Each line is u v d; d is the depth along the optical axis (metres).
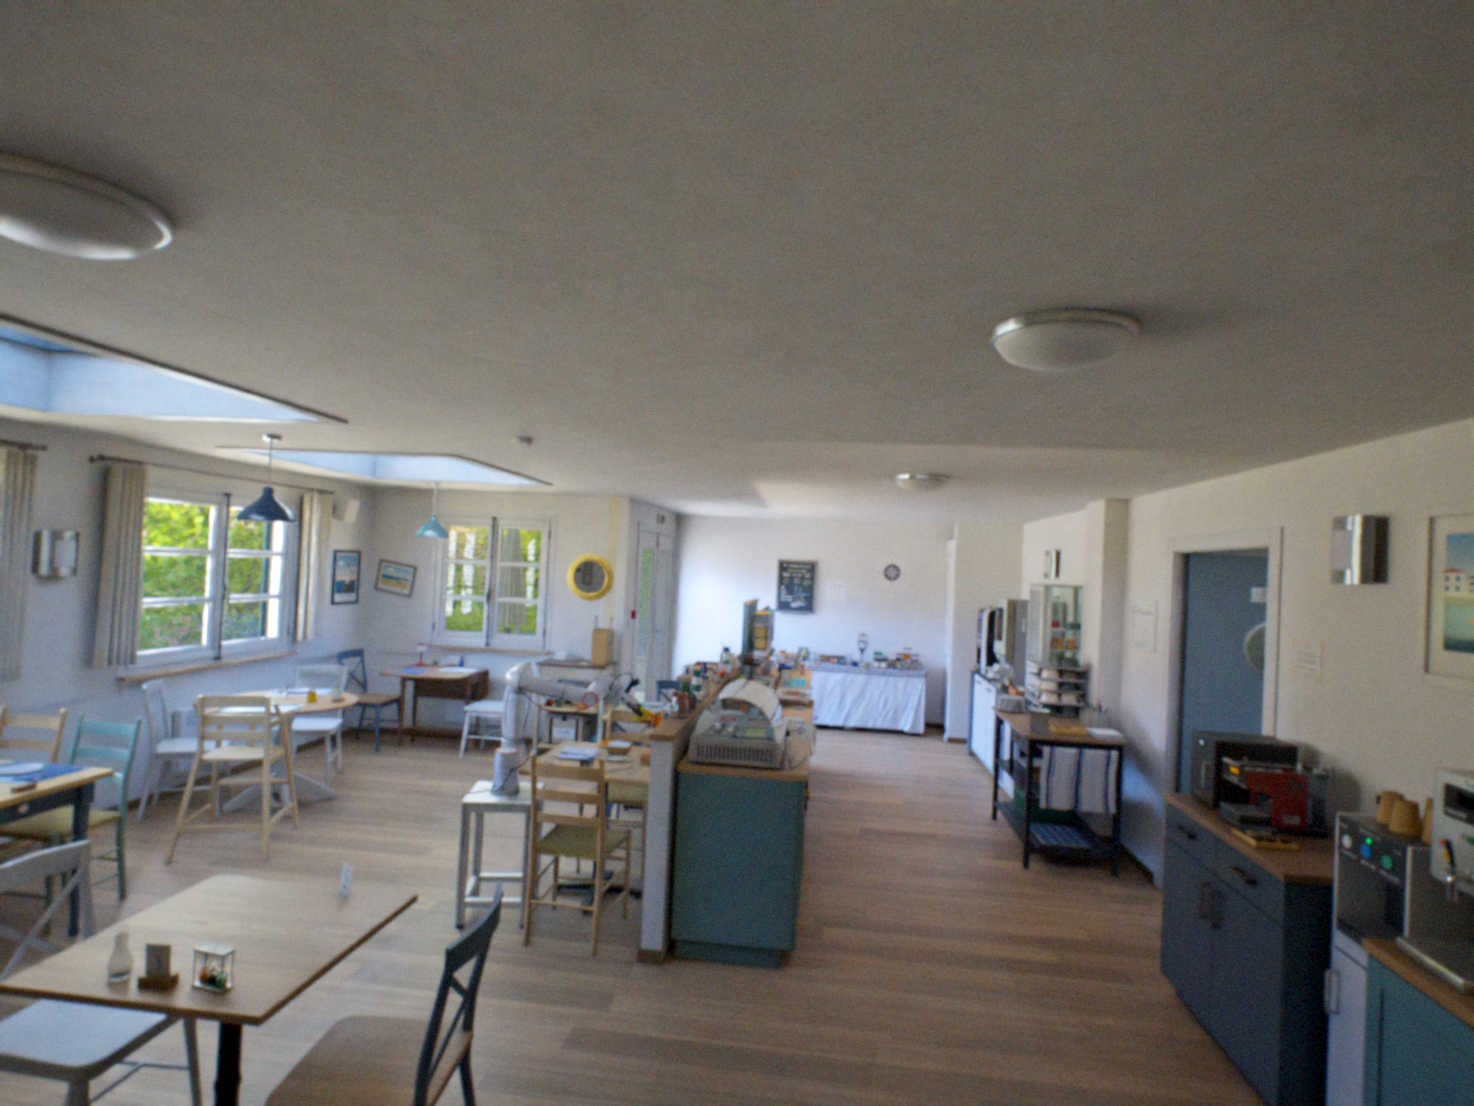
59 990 1.876
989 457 3.918
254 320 2.128
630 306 1.857
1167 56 0.889
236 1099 2.186
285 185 1.316
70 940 3.522
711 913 3.589
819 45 0.899
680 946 3.632
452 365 2.532
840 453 4.027
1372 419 2.662
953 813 6.044
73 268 1.781
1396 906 2.478
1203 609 4.666
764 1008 3.250
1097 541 5.660
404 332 2.174
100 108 1.106
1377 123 0.995
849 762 7.492
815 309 1.813
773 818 3.567
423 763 6.727
